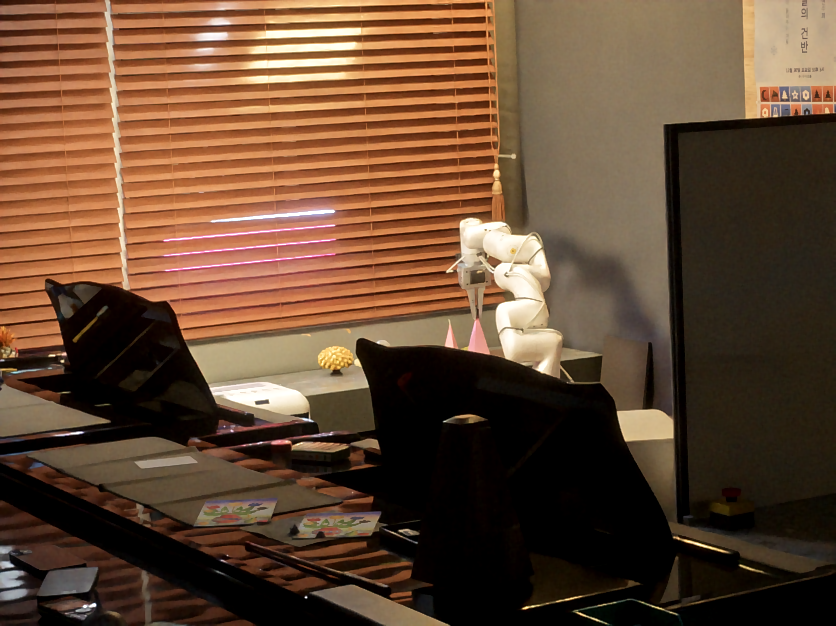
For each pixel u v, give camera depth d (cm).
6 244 598.9
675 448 430.8
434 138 671.3
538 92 680.7
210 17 626.9
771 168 437.8
